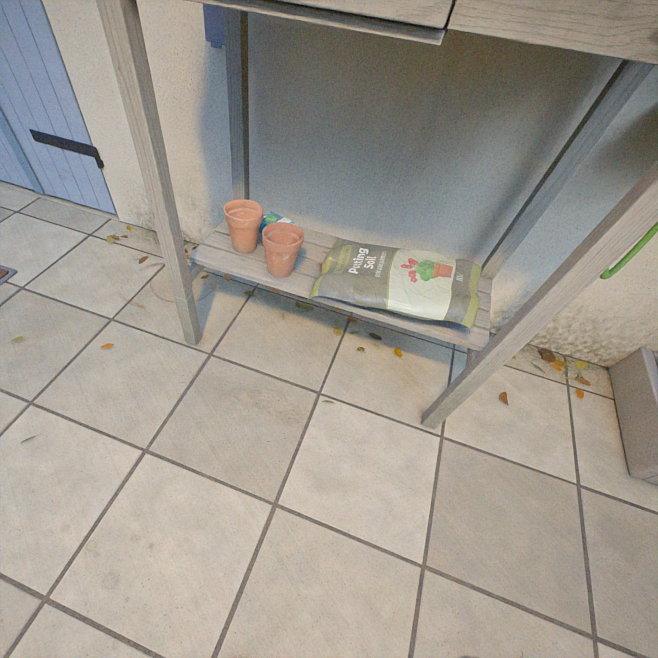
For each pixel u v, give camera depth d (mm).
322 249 944
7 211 1375
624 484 884
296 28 741
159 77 916
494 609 710
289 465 858
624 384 1014
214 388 969
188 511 780
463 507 824
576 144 654
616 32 327
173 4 785
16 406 898
